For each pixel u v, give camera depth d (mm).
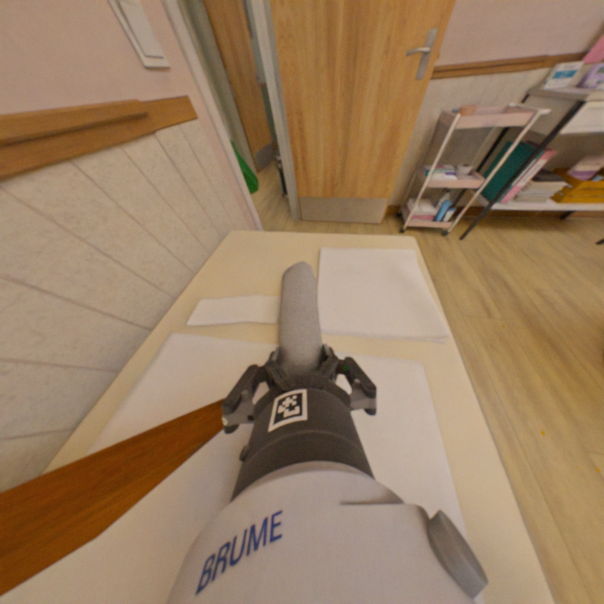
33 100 218
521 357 836
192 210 460
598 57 833
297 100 1026
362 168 1264
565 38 827
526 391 750
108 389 266
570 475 594
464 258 1283
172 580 155
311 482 50
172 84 385
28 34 211
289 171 1401
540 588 144
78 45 250
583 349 841
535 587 144
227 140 562
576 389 743
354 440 82
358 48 836
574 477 591
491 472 185
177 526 174
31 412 233
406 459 194
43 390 242
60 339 253
